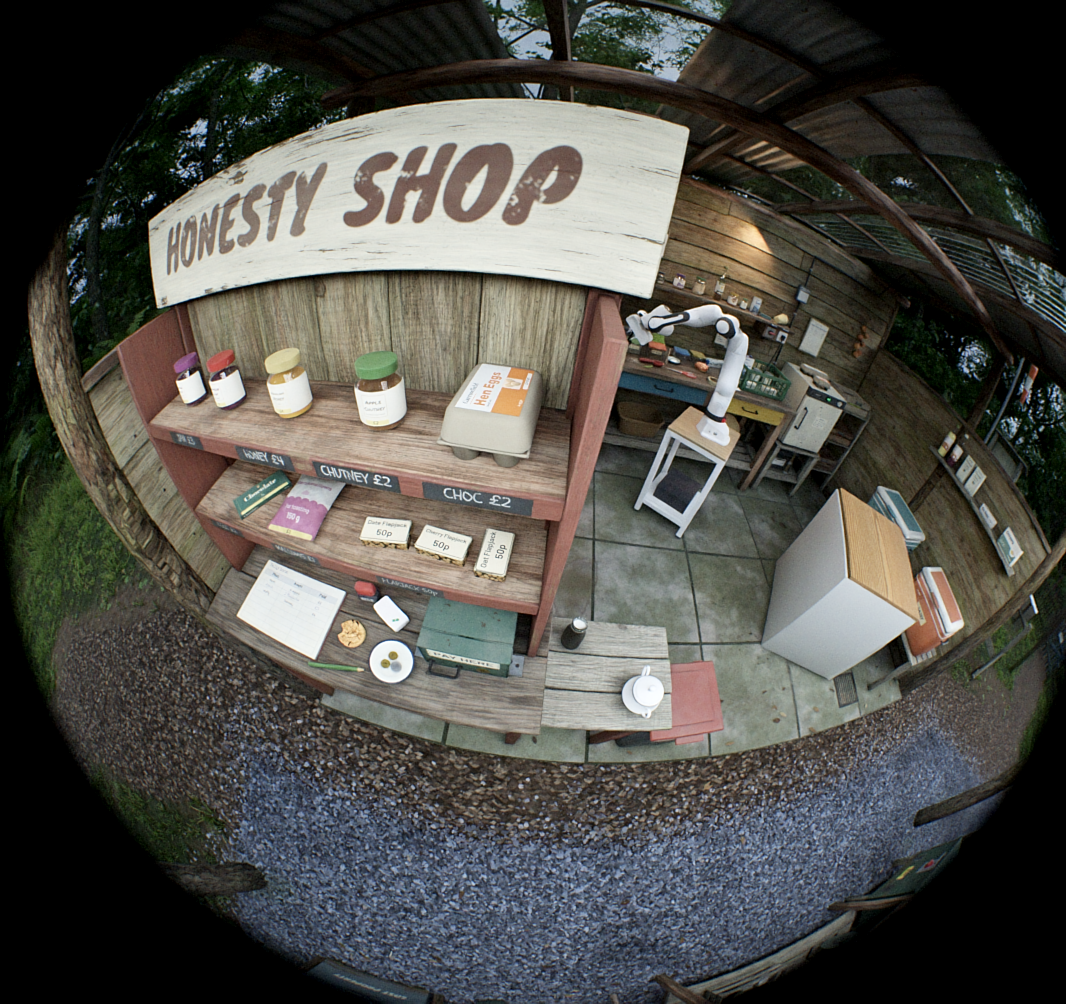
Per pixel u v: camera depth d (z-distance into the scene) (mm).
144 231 4497
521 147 252
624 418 2550
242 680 1087
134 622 923
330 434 415
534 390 422
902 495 1879
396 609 754
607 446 2912
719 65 446
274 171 230
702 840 875
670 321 1724
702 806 1019
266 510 594
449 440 378
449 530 650
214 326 428
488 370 443
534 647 693
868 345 2184
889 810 623
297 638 638
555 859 834
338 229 309
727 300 2152
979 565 963
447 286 411
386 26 272
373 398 389
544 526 680
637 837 920
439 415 476
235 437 381
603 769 1181
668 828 944
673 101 634
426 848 789
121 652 718
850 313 2050
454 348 474
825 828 742
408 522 616
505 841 879
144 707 609
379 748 1096
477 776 1098
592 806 1042
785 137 606
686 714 1025
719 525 2407
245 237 289
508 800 1033
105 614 781
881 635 1152
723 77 506
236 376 406
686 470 2834
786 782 1047
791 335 2335
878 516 1527
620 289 358
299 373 412
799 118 556
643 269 339
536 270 352
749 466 2614
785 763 1136
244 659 1171
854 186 641
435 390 524
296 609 691
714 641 1717
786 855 686
